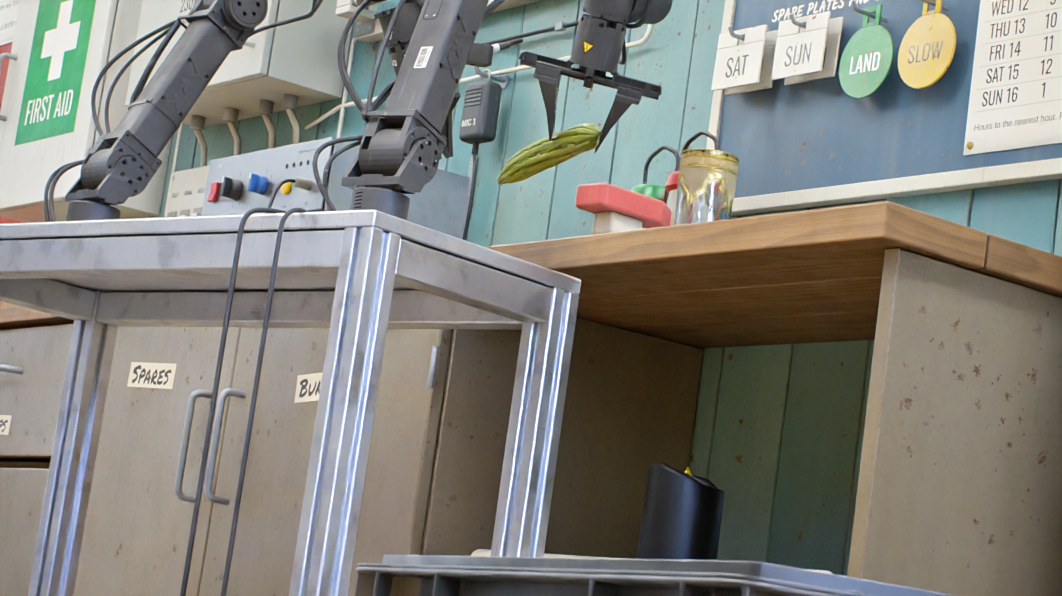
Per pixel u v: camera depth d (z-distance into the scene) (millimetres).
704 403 3070
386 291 2335
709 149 2827
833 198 2920
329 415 2311
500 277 2458
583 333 2976
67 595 2985
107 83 4376
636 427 3018
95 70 4377
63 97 4467
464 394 2868
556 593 1001
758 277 2544
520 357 2530
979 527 2330
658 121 3270
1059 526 2396
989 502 2340
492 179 3566
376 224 2325
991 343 2352
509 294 2468
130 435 3446
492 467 2887
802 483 2894
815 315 2729
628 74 3347
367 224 2327
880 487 2256
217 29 2958
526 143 3514
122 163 2861
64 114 4448
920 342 2295
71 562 2990
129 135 2873
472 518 2867
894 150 2858
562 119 3454
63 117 4448
